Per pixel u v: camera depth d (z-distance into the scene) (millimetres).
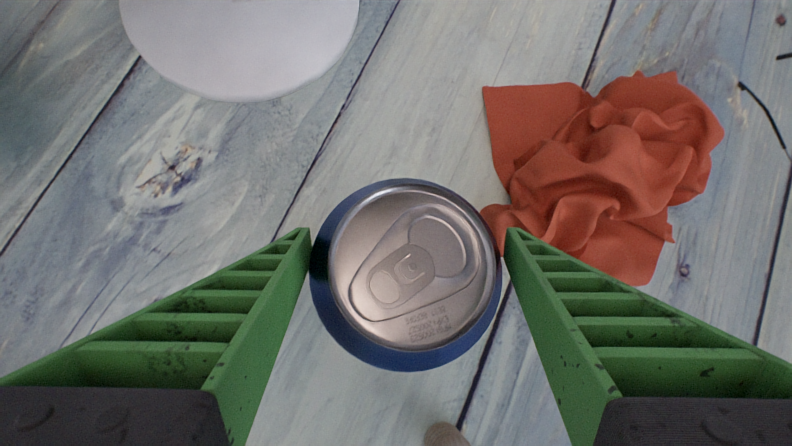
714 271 249
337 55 256
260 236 234
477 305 115
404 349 110
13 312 216
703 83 279
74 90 245
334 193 243
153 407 63
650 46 283
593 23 283
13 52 248
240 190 239
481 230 119
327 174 245
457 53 270
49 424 61
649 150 227
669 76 264
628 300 89
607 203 203
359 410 217
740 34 290
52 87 245
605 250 239
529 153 235
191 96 250
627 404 62
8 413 62
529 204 223
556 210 209
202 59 245
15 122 238
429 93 262
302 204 240
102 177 235
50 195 230
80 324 217
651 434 57
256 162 244
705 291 246
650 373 73
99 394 65
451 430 201
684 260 250
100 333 80
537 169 216
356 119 254
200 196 237
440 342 111
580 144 236
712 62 283
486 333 231
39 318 216
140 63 252
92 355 77
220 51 248
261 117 250
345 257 115
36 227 226
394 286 115
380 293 114
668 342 82
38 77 245
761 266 252
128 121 243
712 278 248
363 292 114
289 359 221
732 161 267
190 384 79
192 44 247
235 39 250
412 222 119
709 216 257
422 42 270
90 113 243
